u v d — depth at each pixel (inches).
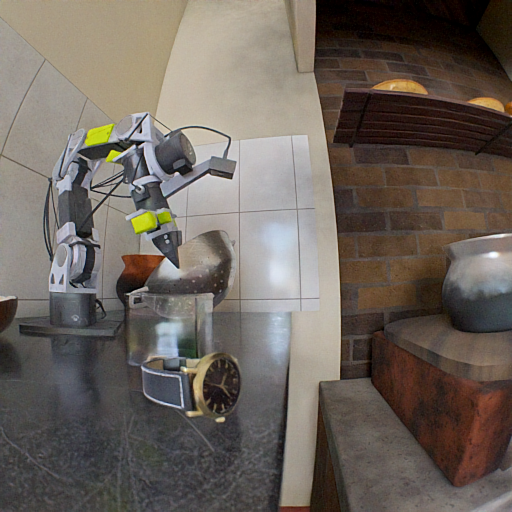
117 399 5.50
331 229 31.51
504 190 27.24
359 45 34.99
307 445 27.48
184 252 15.46
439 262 28.09
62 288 13.35
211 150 35.56
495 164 28.03
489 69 30.01
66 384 5.68
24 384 4.75
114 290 28.71
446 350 11.77
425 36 33.42
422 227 29.15
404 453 11.66
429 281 28.00
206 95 38.07
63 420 3.76
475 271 14.34
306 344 29.85
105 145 15.08
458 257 16.52
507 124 19.88
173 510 2.09
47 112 16.79
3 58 9.46
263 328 18.38
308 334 30.01
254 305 31.23
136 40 29.46
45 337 10.62
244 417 5.19
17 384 4.57
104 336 13.18
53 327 12.06
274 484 2.83
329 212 31.87
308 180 32.54
